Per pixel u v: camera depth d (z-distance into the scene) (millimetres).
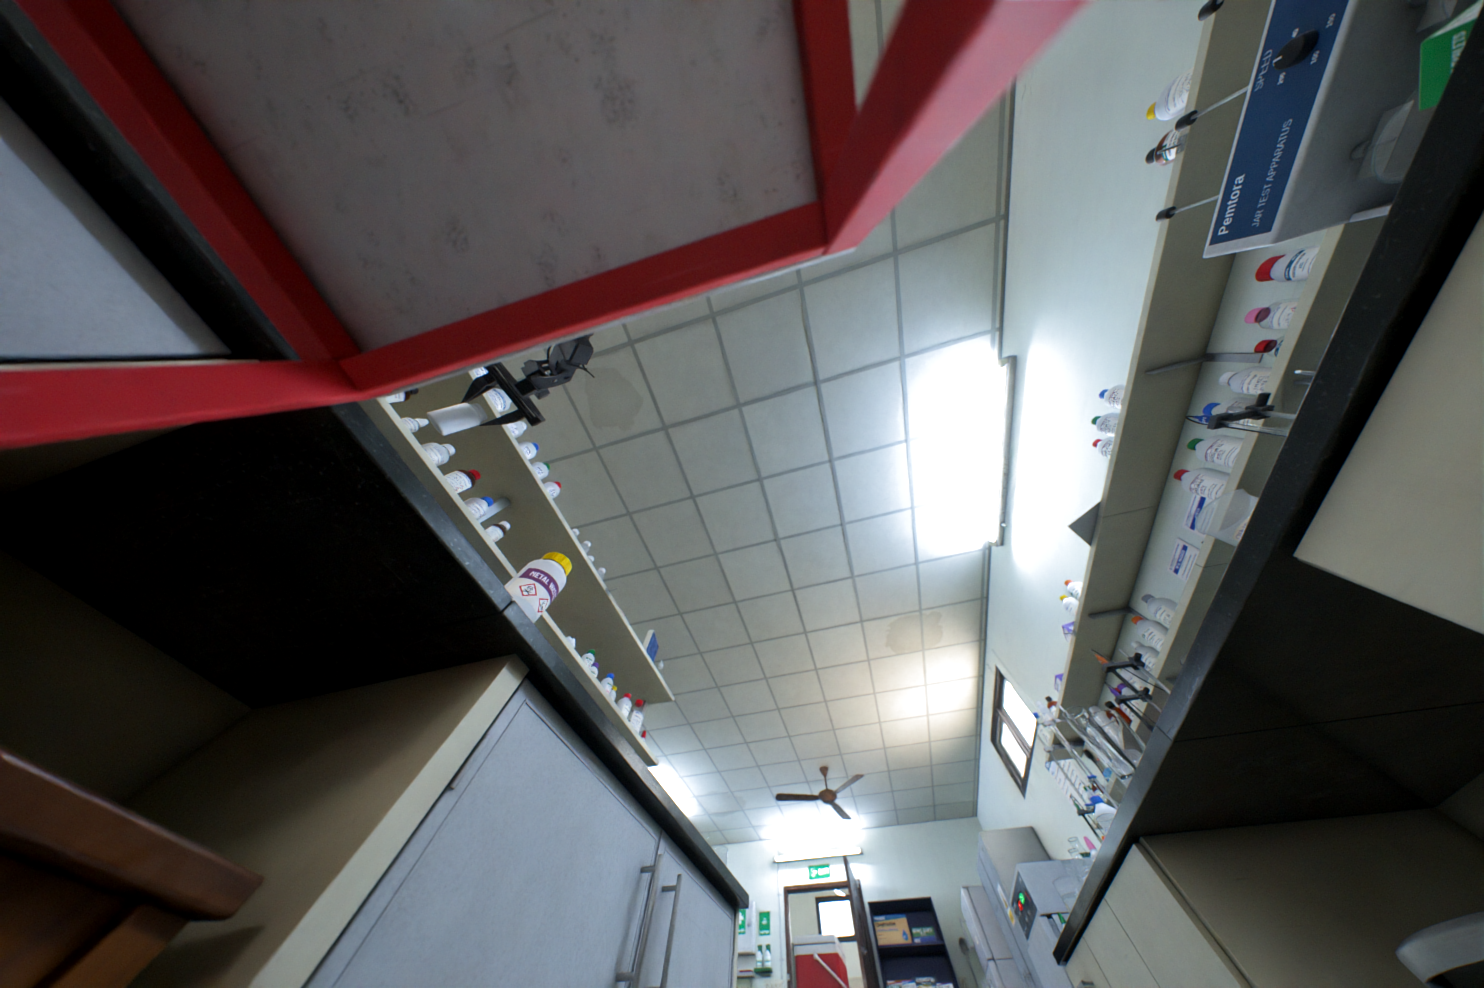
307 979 276
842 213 187
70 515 409
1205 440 951
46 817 199
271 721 537
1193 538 1148
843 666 3052
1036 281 1521
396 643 507
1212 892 760
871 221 197
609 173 235
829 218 214
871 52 1354
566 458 2160
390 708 482
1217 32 715
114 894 229
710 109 220
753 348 1856
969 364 1882
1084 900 1117
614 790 652
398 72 214
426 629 497
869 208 172
